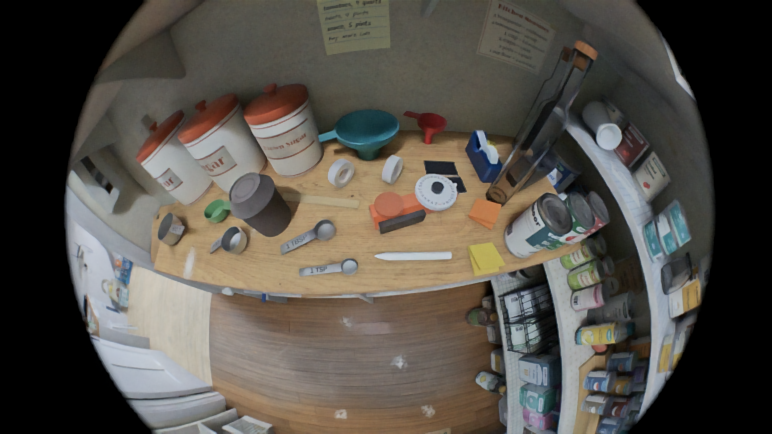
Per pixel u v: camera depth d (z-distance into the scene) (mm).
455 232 321
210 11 100
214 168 279
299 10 185
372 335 948
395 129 373
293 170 363
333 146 435
